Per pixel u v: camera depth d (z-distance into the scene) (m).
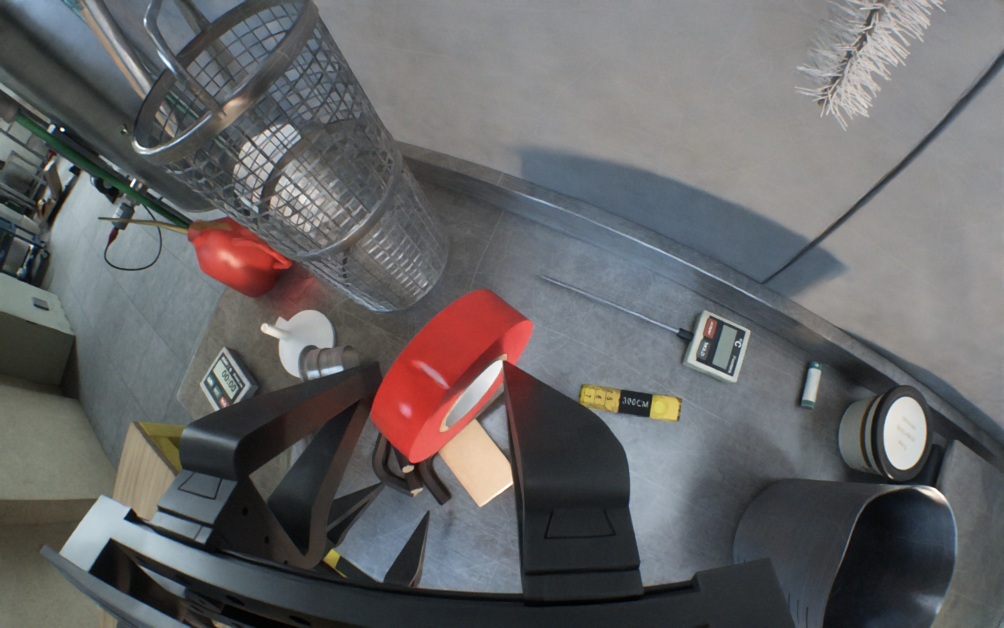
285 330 0.388
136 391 1.581
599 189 0.332
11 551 0.627
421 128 0.375
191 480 0.069
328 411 0.110
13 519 0.730
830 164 0.164
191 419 1.468
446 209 0.444
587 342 0.381
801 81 0.134
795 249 0.248
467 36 0.226
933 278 0.163
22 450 0.974
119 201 2.085
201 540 0.057
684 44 0.158
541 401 0.096
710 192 0.255
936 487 0.199
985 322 0.143
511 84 0.257
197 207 1.157
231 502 0.068
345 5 0.230
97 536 0.052
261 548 0.075
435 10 0.211
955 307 0.162
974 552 0.155
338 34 0.269
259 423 0.081
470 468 0.361
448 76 0.278
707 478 0.328
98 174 0.671
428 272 0.387
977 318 0.149
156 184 0.986
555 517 0.064
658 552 0.319
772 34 0.122
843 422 0.303
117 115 0.651
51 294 1.958
